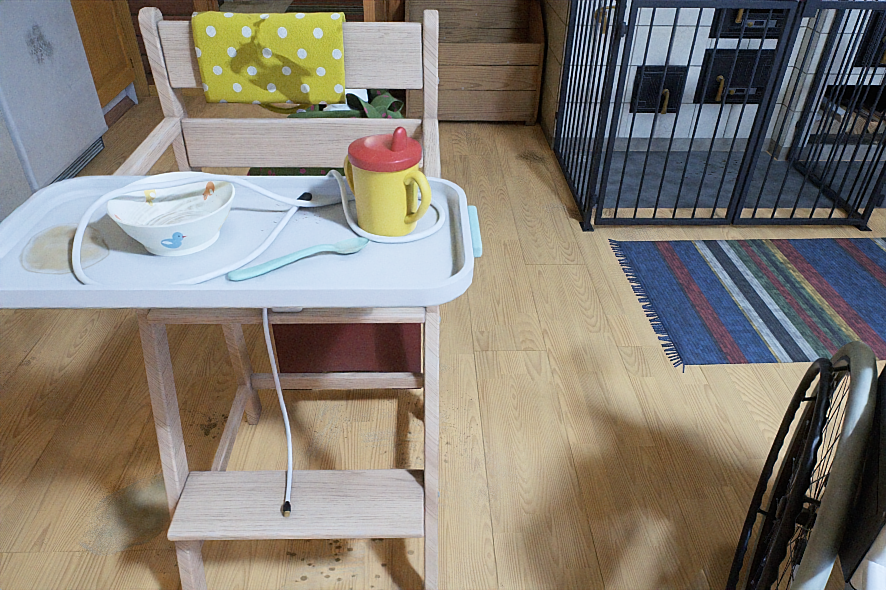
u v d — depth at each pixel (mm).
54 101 2276
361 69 960
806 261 2084
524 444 1446
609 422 1504
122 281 601
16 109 2062
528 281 1979
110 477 1359
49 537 1242
